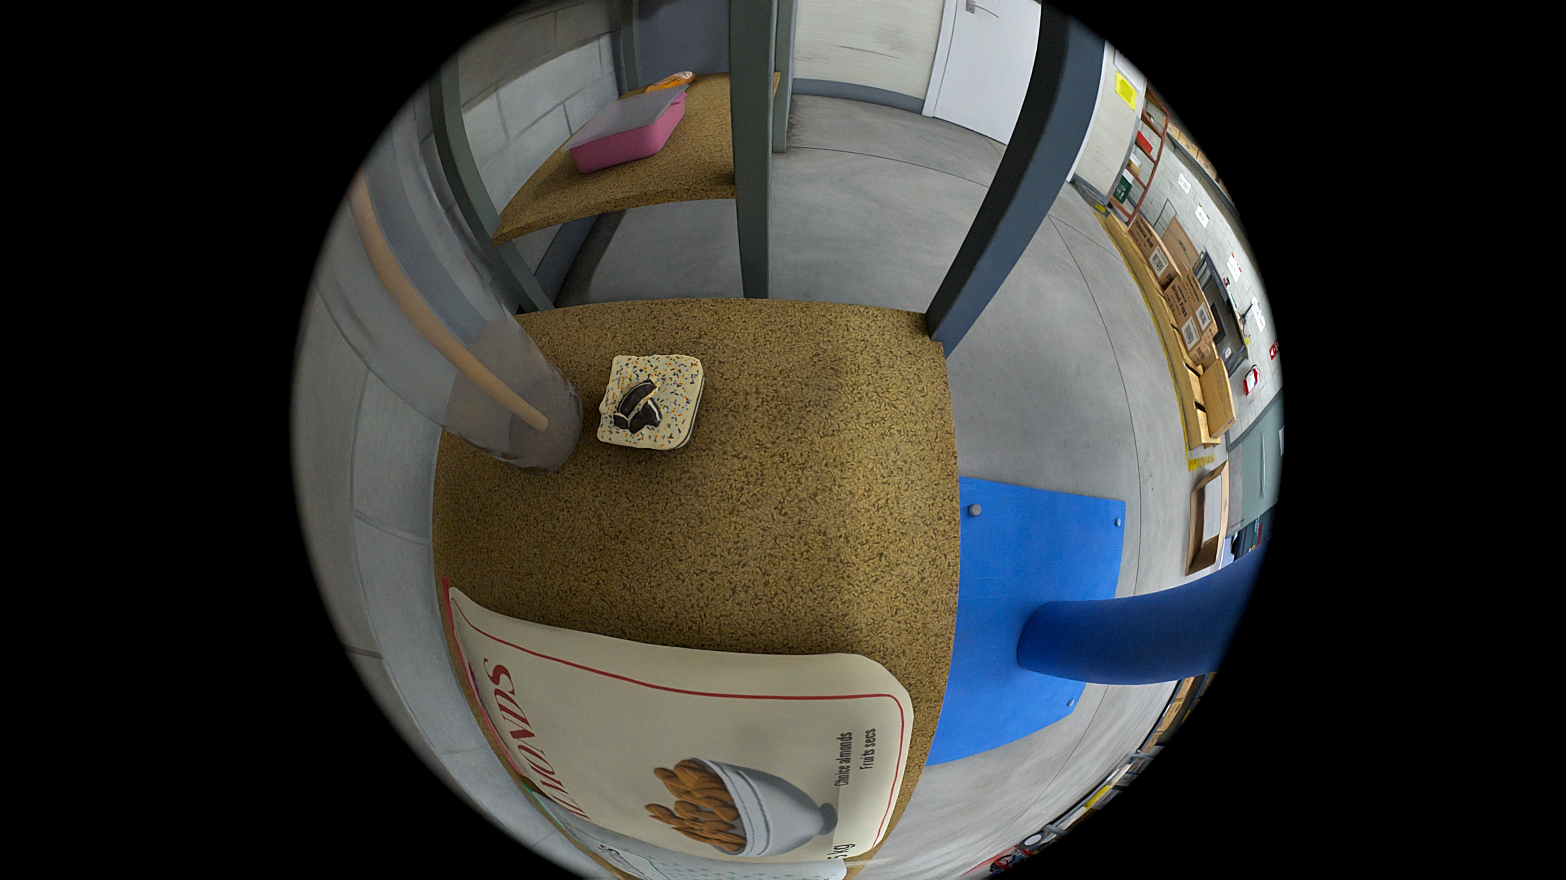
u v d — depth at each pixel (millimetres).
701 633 252
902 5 347
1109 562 452
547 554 263
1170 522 478
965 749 338
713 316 346
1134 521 492
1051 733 312
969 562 469
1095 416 576
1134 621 174
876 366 334
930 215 736
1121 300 741
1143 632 139
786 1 252
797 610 262
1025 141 123
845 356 336
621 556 269
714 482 294
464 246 293
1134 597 219
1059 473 531
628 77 466
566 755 104
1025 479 527
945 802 273
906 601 265
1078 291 707
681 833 79
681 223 690
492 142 222
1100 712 280
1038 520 489
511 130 250
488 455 289
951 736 356
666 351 332
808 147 828
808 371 330
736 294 622
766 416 314
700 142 350
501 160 280
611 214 711
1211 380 441
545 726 113
